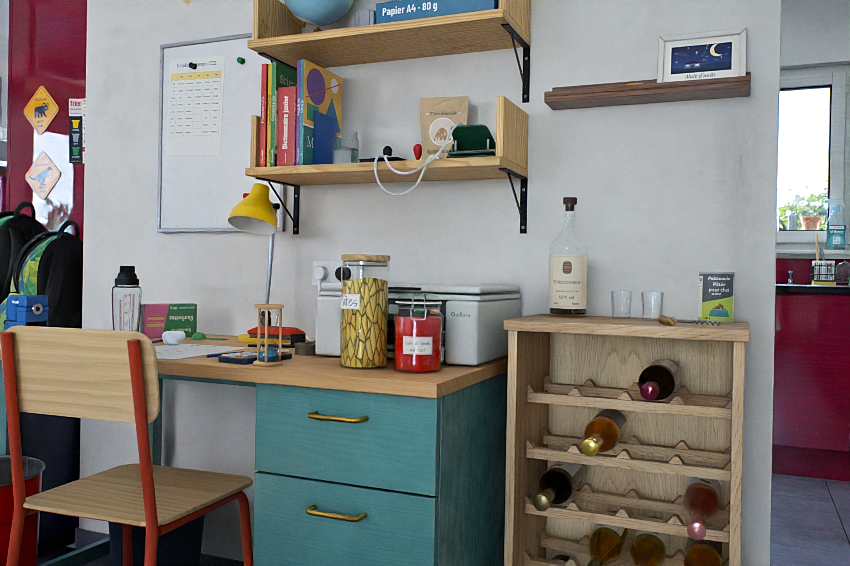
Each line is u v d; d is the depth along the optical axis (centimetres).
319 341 171.1
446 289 160.8
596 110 183.2
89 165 248.6
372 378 138.9
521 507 164.2
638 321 161.8
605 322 156.0
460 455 148.4
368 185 207.8
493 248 193.5
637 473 177.1
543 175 188.4
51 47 286.1
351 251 209.8
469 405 152.7
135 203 240.8
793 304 353.8
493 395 167.3
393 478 140.4
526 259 190.0
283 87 193.3
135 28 240.9
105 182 245.9
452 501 144.8
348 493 144.2
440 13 174.8
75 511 150.5
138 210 240.3
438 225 199.5
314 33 187.4
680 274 175.5
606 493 175.7
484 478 162.6
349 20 210.2
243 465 224.1
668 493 174.3
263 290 221.4
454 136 181.0
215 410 228.2
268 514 151.4
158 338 209.8
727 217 171.5
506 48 191.6
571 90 176.6
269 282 208.4
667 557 169.4
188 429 232.2
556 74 187.1
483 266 194.5
